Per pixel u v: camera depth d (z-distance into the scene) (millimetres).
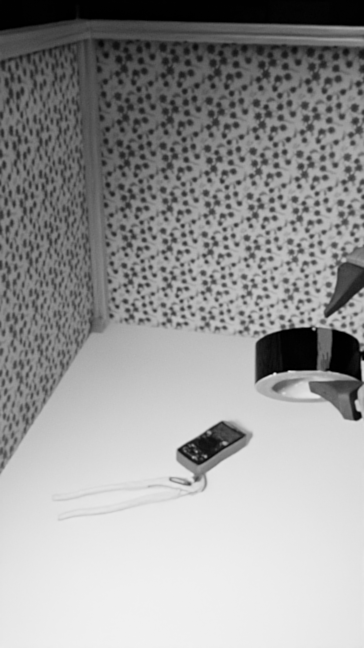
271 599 847
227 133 1248
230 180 1294
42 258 1136
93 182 1330
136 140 1291
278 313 1426
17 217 1013
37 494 1012
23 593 849
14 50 879
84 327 1424
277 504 1001
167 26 1144
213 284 1421
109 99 1260
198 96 1223
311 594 855
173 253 1402
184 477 1052
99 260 1414
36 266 1112
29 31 921
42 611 825
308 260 1348
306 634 802
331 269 1348
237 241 1358
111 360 1372
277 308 1420
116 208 1374
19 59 961
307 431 1165
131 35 1164
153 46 1194
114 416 1196
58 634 797
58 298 1239
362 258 737
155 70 1215
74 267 1313
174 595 850
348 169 1237
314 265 1351
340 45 1106
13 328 1043
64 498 995
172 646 785
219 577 877
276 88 1189
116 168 1329
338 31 1095
